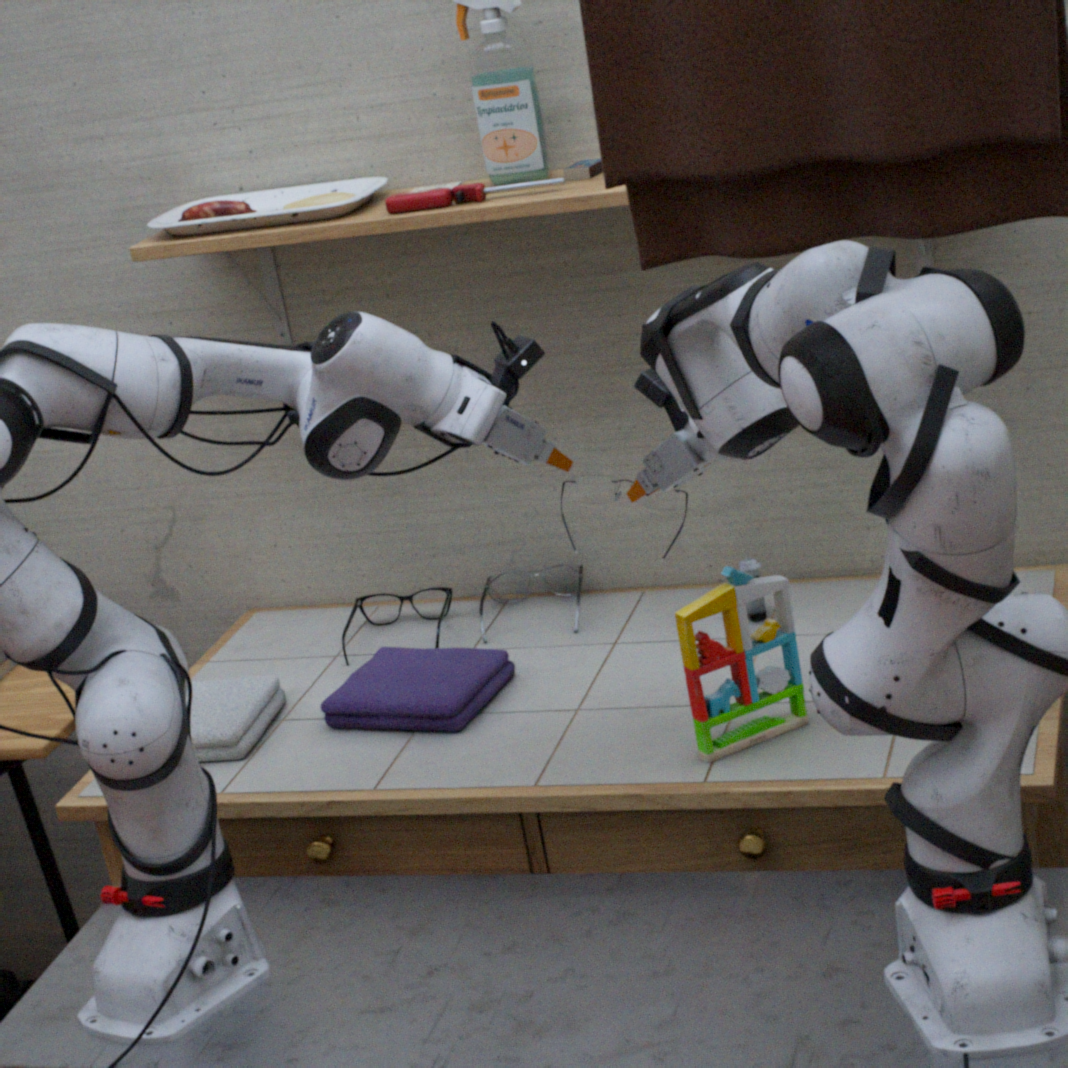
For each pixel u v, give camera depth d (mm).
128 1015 2203
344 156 2805
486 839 2444
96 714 2090
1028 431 2688
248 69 2796
